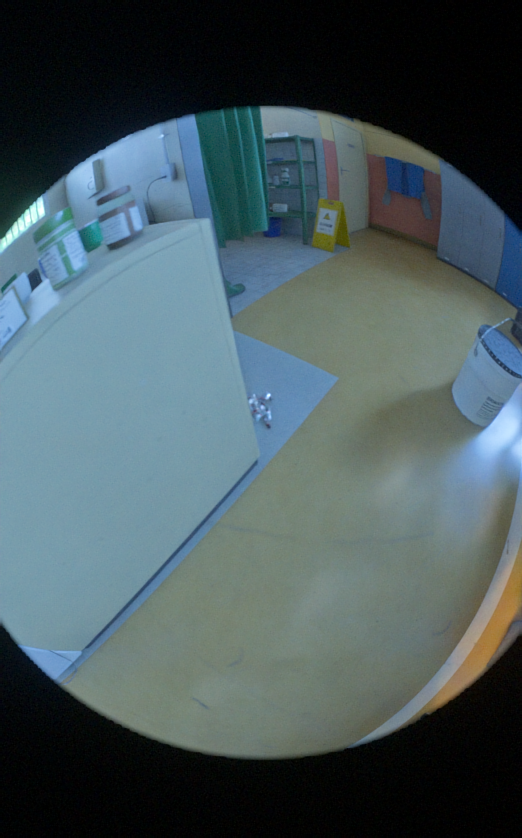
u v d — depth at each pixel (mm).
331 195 1890
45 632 359
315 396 1189
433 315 1513
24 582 296
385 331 1414
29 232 1061
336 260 2031
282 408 1170
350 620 693
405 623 644
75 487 383
